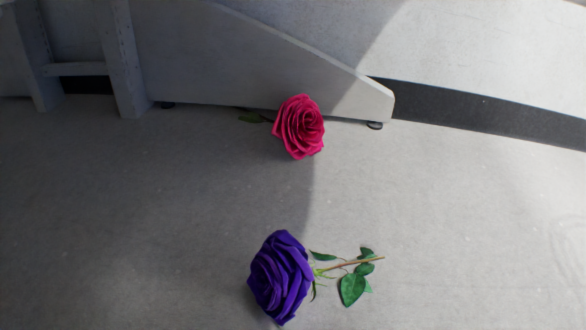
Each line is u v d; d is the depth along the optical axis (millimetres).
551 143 659
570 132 625
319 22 604
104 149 578
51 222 410
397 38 596
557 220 446
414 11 552
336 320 325
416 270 379
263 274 319
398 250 407
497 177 546
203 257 389
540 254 388
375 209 472
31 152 562
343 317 328
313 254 393
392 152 600
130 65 617
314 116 573
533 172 564
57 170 516
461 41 569
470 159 593
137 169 530
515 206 478
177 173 525
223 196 484
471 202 487
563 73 546
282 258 289
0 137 612
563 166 589
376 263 390
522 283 350
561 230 426
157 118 683
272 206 471
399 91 666
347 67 612
